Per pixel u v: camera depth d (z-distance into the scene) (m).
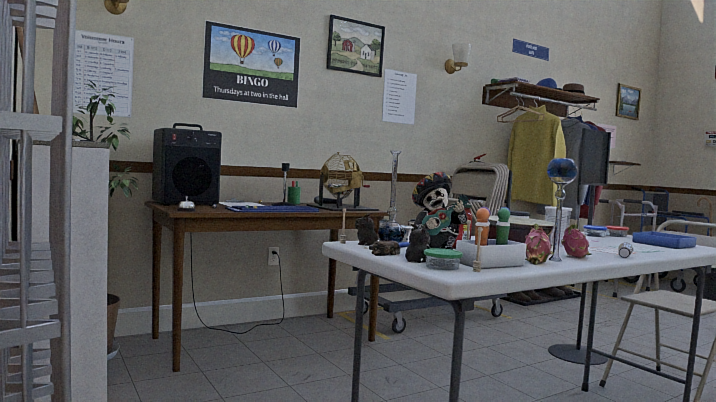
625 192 5.236
